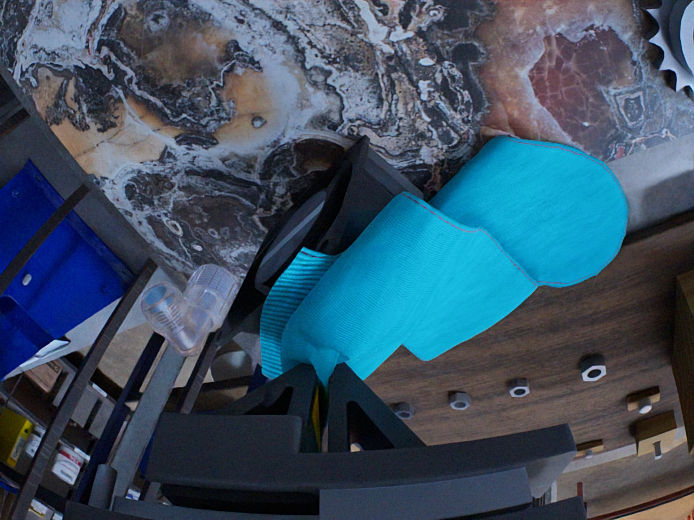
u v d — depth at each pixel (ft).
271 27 0.517
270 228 0.752
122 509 0.239
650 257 0.591
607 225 0.591
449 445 0.247
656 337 0.707
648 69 0.416
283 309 0.472
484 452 0.239
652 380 0.801
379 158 0.577
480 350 0.835
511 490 0.222
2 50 0.572
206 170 0.703
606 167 0.535
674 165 0.498
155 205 0.781
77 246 1.975
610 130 0.499
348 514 0.224
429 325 0.735
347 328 0.395
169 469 0.243
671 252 0.571
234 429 0.268
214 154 0.678
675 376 0.714
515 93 0.509
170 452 0.253
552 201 0.598
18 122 1.037
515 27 0.446
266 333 0.510
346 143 0.622
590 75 0.457
